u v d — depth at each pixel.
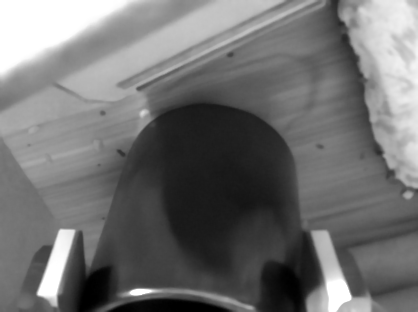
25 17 0.088
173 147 0.241
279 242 0.209
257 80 0.255
